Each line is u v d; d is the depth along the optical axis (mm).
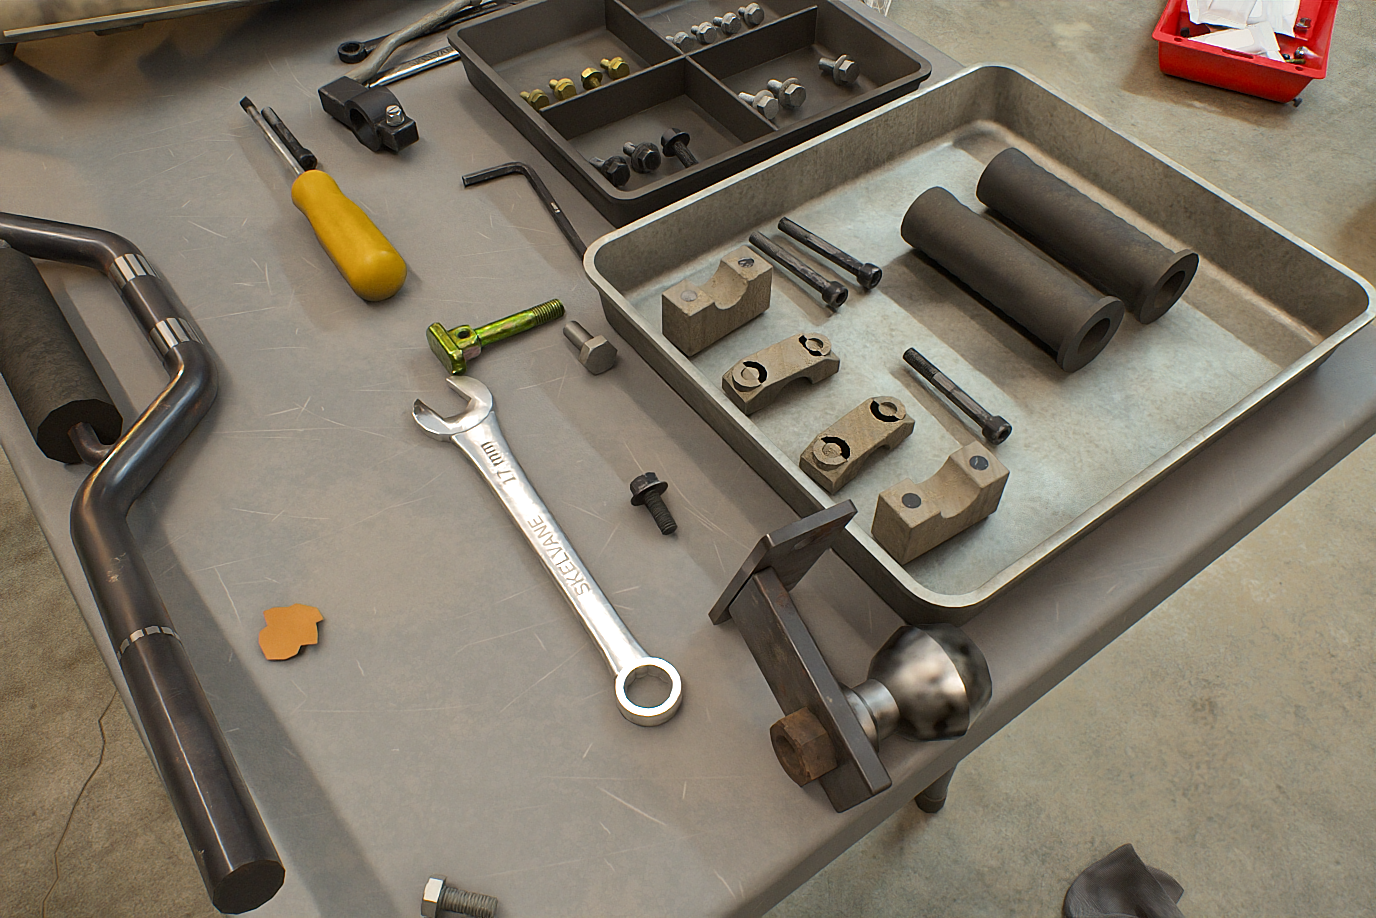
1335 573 1392
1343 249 1767
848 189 671
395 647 483
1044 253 639
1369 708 1279
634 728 460
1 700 1280
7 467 1490
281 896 418
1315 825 1194
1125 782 1224
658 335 543
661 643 484
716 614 476
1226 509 530
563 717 463
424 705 466
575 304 614
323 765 450
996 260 584
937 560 510
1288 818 1199
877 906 1142
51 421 519
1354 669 1309
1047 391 573
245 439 554
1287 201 1840
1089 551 514
